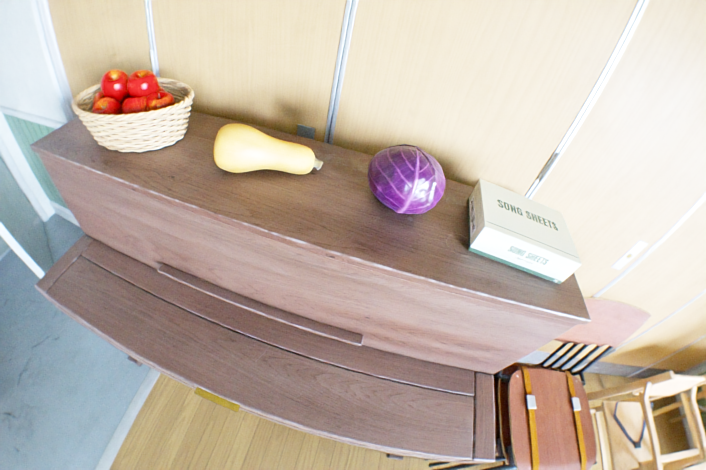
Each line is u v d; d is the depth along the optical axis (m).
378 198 0.522
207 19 0.614
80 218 0.690
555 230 0.510
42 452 0.653
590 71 0.493
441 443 0.549
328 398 0.597
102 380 0.996
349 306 0.588
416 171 0.458
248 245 0.524
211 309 0.699
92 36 0.681
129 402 0.973
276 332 0.695
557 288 0.485
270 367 0.625
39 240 1.252
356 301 0.568
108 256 0.724
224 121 0.707
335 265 0.500
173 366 0.565
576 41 0.464
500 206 0.528
